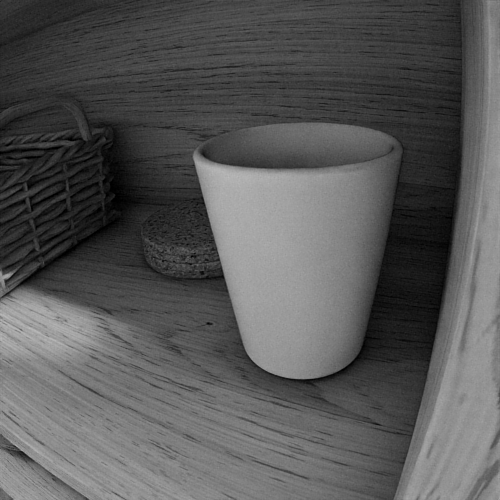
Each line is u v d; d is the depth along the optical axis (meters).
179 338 0.234
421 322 0.228
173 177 0.401
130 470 0.156
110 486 0.148
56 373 0.210
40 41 0.397
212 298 0.267
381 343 0.216
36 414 0.183
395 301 0.248
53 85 0.418
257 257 0.157
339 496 0.140
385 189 0.148
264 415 0.180
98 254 0.336
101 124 0.412
